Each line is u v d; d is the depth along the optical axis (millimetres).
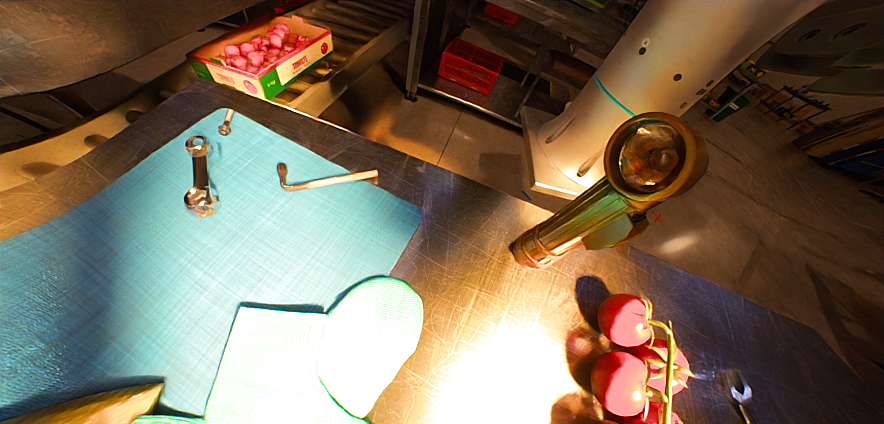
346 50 991
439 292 237
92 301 155
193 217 213
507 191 1396
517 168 1519
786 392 261
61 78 220
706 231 1713
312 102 754
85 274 163
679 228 1630
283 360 165
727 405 232
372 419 171
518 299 251
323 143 299
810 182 3661
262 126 289
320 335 182
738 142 3372
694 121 3080
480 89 1587
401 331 203
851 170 4699
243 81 646
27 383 129
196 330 169
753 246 1824
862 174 5041
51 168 445
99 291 160
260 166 259
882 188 4798
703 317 295
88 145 500
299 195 253
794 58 109
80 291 156
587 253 305
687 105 227
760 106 7034
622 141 135
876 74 114
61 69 218
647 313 222
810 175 3955
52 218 177
